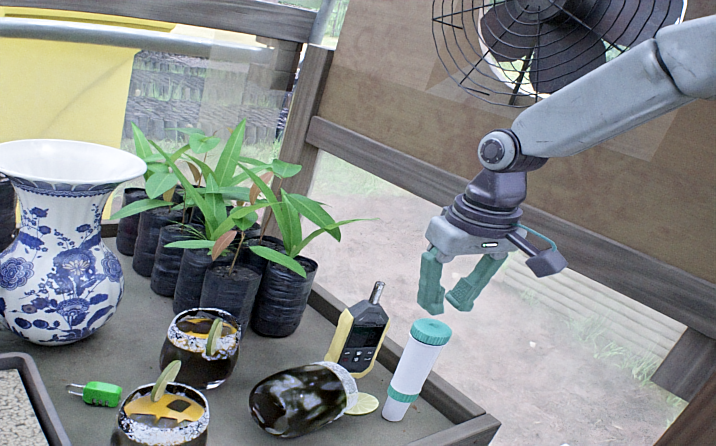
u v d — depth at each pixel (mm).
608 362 2460
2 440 526
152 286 921
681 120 690
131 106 4567
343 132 1138
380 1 1046
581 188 795
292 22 1177
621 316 2592
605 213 774
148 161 995
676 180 703
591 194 785
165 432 526
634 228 747
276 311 846
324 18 1172
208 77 6729
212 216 822
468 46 912
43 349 739
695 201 688
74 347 756
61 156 704
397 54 1027
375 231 3414
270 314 852
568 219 814
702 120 672
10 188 834
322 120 1185
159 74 6286
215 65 7828
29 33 958
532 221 842
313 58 1179
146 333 816
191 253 814
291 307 845
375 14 1058
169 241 869
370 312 749
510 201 548
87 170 711
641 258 731
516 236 558
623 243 759
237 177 994
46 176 694
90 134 1917
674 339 2413
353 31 1107
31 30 955
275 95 6510
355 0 1094
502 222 552
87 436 616
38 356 724
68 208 640
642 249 742
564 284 2773
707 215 680
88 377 709
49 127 1789
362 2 1081
